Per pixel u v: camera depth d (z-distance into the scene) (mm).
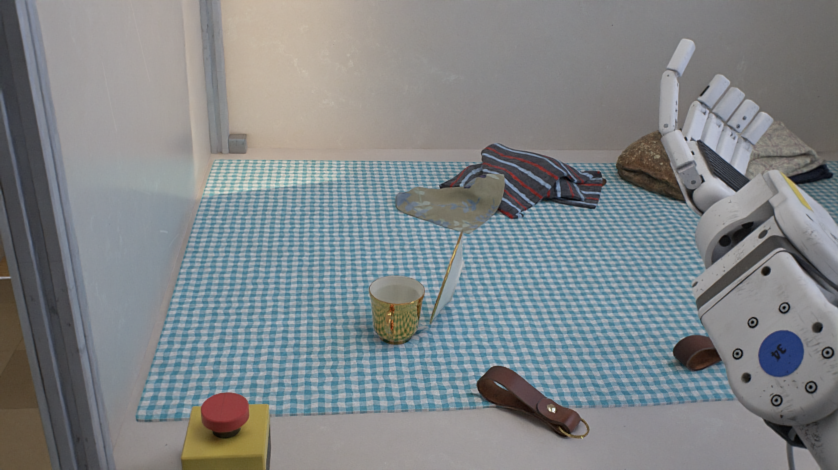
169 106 1026
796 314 500
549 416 792
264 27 1336
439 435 785
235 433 690
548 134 1484
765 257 533
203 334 908
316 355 885
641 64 1442
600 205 1278
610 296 1030
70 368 558
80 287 552
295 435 774
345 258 1081
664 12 1402
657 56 1438
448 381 856
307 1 1324
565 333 948
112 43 754
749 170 1372
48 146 491
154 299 927
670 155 656
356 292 1007
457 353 901
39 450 1873
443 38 1379
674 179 1293
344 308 972
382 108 1424
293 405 808
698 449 786
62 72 610
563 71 1431
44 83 486
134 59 840
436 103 1431
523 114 1460
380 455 756
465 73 1412
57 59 599
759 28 1436
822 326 491
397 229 1167
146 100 895
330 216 1194
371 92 1408
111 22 751
